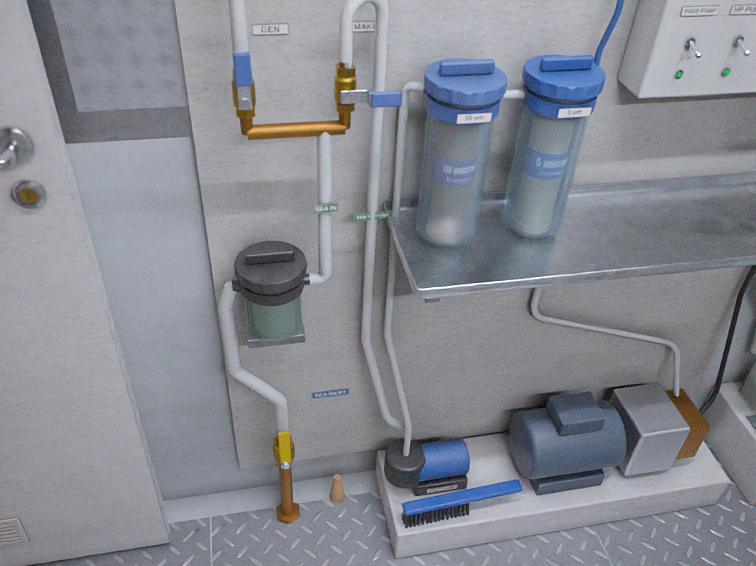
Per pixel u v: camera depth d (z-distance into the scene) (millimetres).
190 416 1462
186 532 1569
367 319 1309
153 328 1289
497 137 1157
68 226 985
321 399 1490
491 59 971
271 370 1403
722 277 1497
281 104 1044
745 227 1205
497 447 1663
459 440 1543
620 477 1611
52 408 1205
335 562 1529
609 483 1597
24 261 1007
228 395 1444
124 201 1110
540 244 1142
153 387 1386
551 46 1071
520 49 1064
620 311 1501
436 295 1025
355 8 900
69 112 1001
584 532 1610
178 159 1082
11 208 950
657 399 1575
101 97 997
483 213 1206
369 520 1611
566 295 1435
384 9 933
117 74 980
